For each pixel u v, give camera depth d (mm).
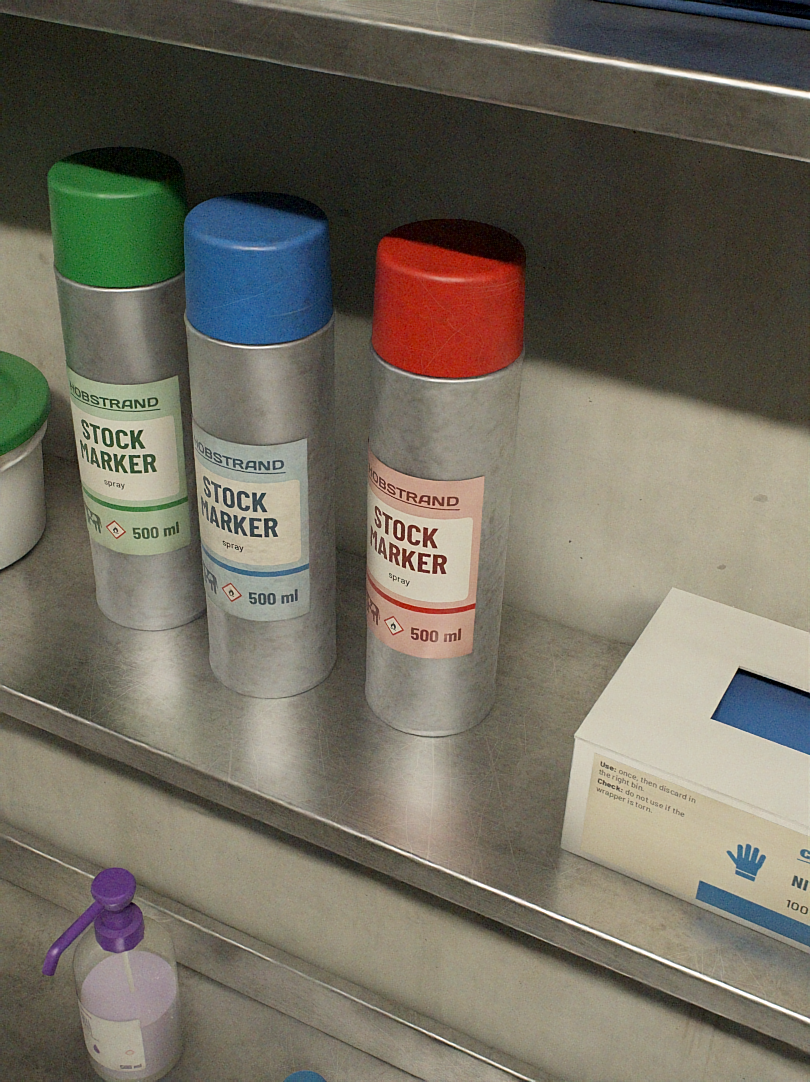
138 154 635
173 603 729
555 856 614
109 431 664
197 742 667
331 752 664
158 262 621
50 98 734
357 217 682
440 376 558
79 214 604
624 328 644
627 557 712
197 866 1054
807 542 657
